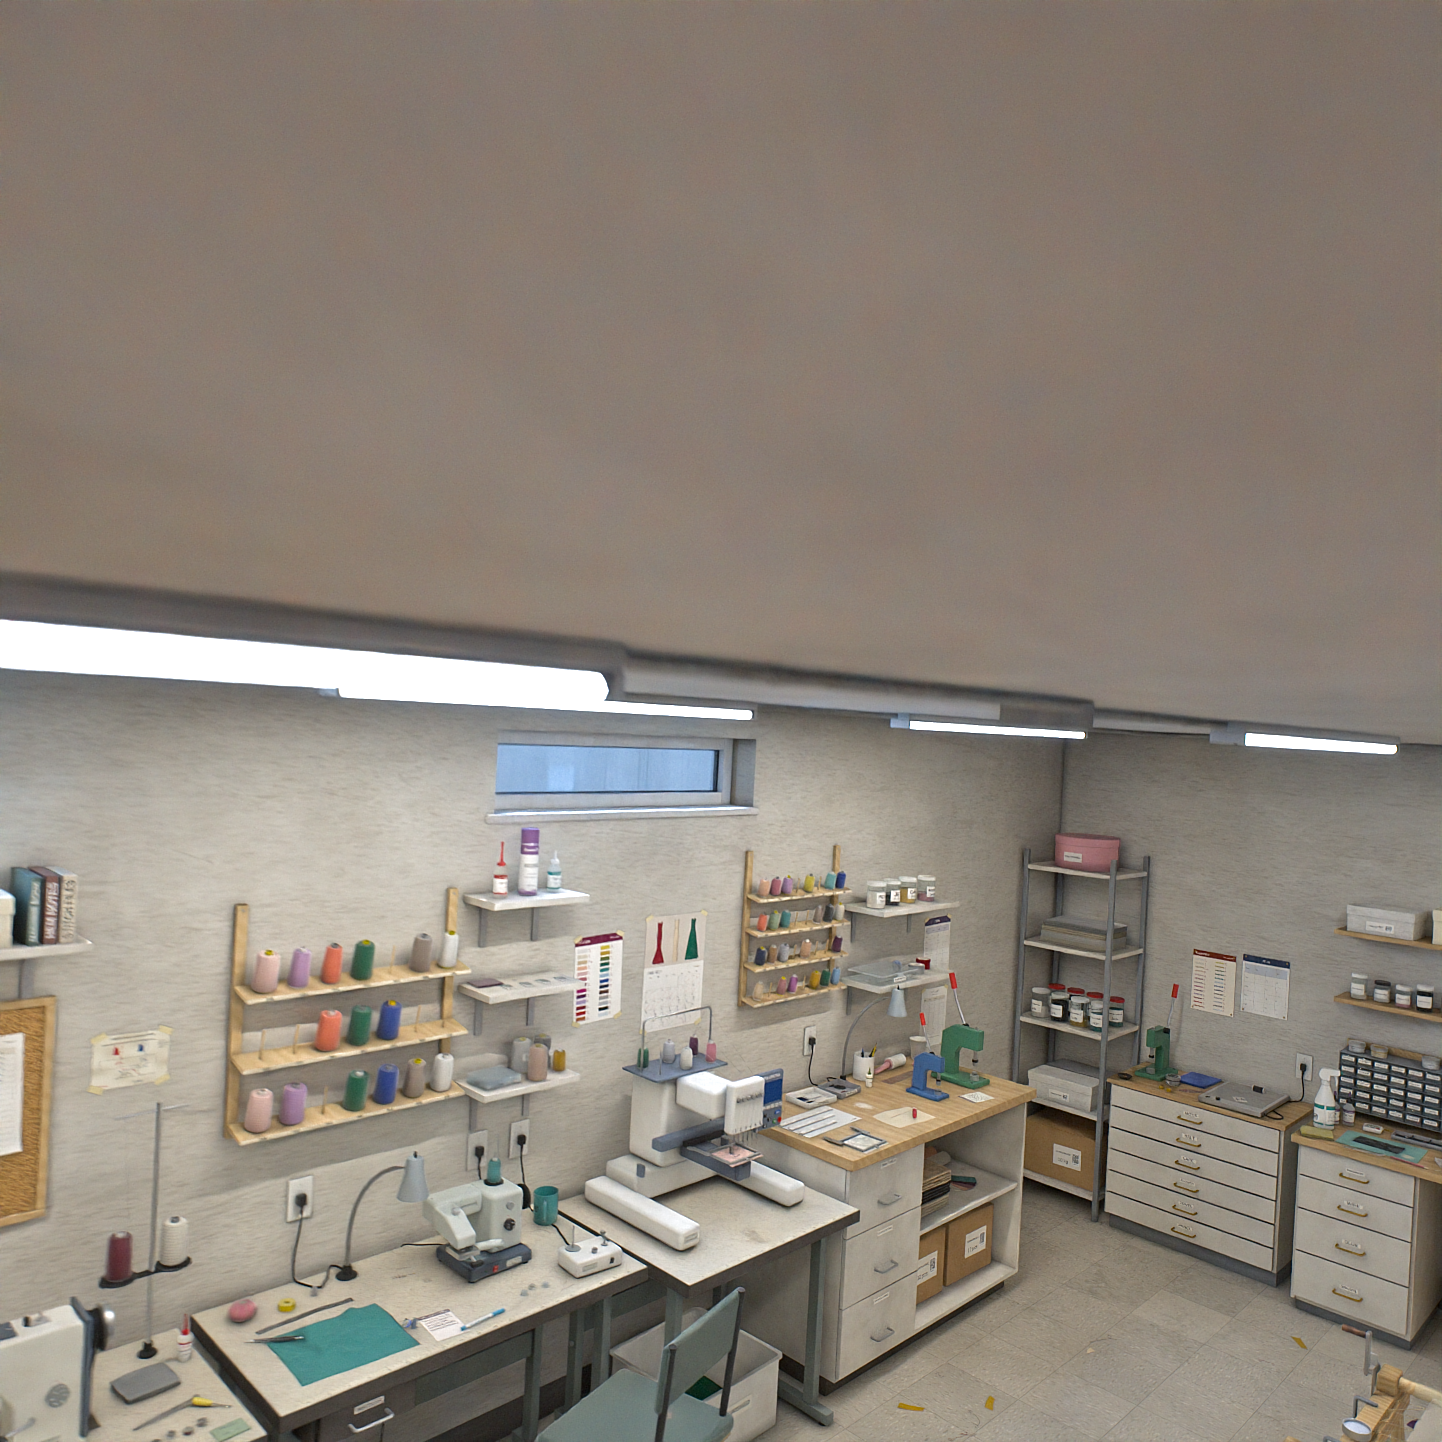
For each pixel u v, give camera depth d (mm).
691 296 155
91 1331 2354
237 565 503
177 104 111
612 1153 3919
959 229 130
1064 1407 3937
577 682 883
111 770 2727
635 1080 3835
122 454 279
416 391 209
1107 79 99
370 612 724
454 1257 3179
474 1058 3500
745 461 252
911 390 193
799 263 142
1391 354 163
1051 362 174
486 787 3495
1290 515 278
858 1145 3986
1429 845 4887
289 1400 2549
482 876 3497
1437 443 207
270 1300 2970
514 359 187
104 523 396
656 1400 2712
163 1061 2836
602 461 259
